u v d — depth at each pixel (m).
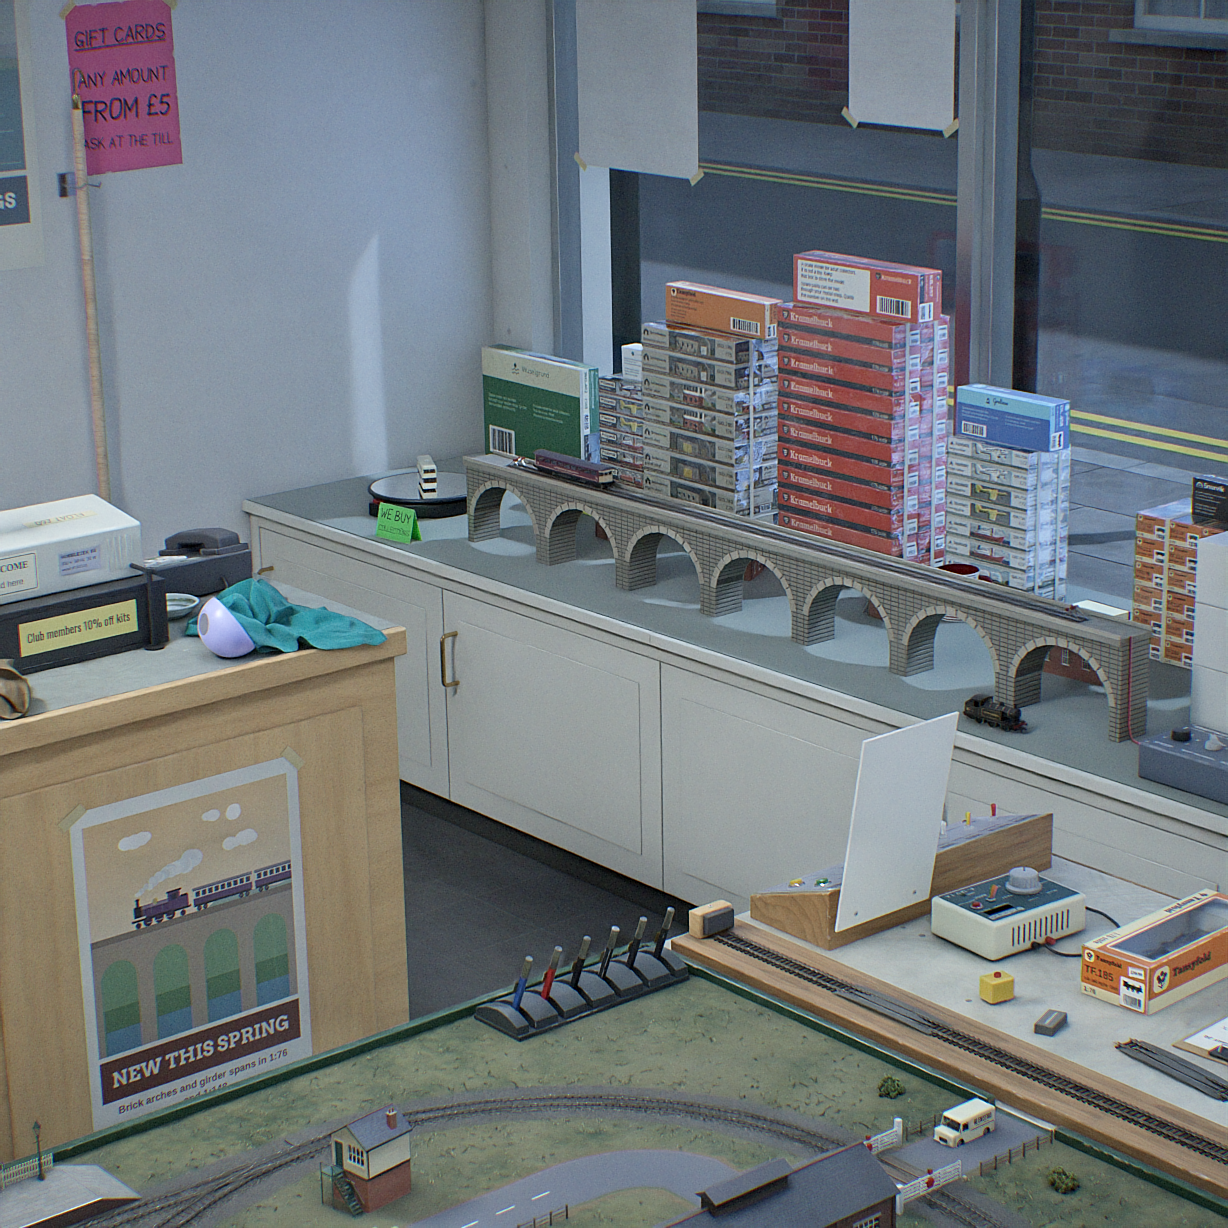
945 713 4.874
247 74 6.214
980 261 5.621
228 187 6.244
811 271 5.718
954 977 3.264
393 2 6.425
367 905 4.495
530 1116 2.941
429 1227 2.715
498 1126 2.915
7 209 5.904
